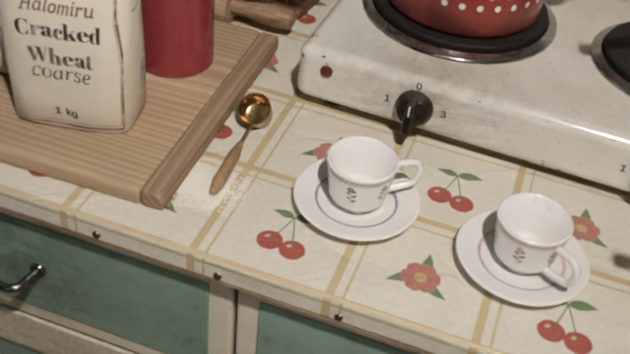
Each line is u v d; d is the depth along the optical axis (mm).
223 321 775
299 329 740
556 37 876
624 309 695
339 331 723
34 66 731
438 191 785
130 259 762
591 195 801
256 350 781
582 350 658
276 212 743
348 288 684
